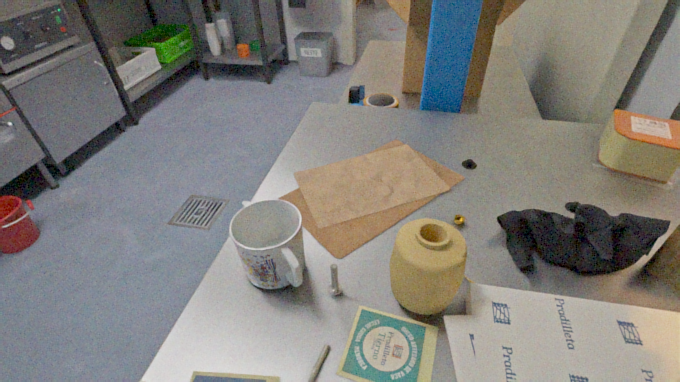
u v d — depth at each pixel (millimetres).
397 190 531
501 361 311
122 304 1437
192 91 3020
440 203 510
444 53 709
